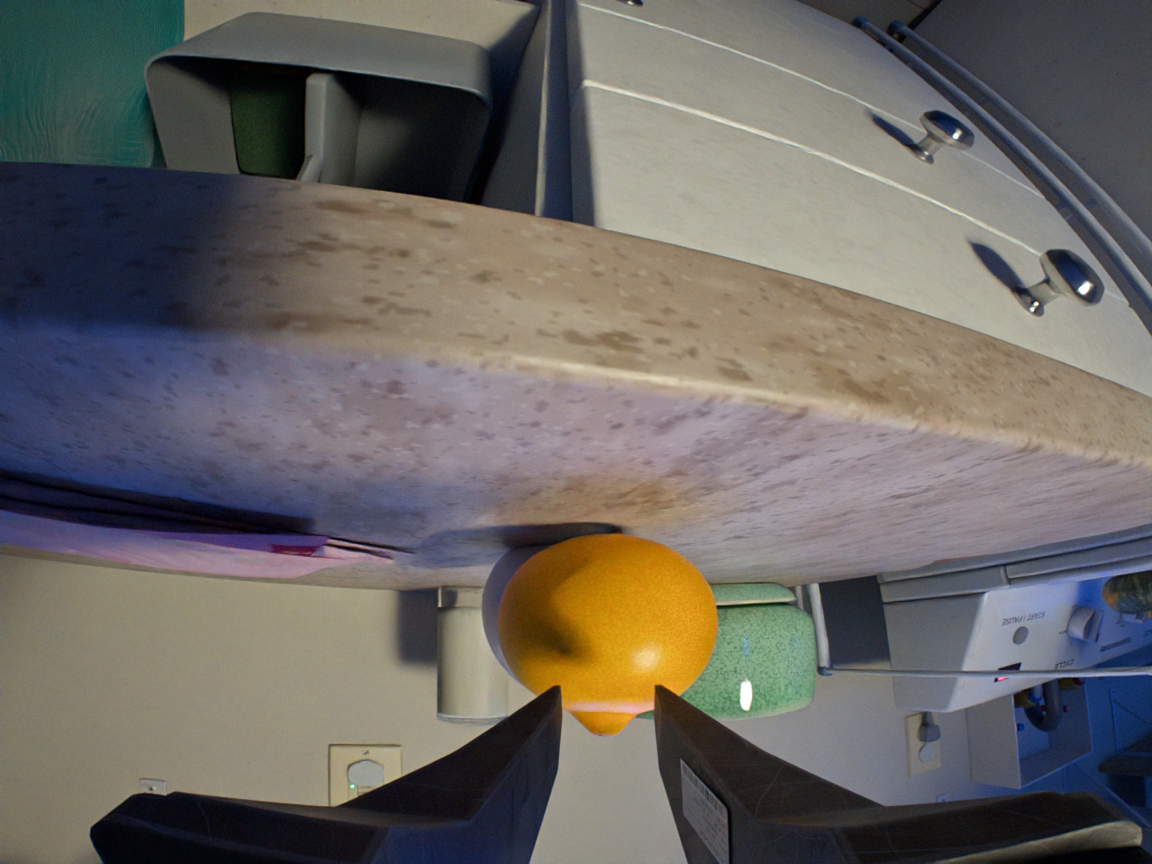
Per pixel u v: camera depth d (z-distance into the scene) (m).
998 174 0.313
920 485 0.129
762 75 0.237
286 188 0.068
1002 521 0.200
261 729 0.436
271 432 0.086
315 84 0.243
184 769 0.392
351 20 0.281
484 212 0.077
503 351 0.066
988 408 0.097
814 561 0.310
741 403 0.078
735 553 0.251
